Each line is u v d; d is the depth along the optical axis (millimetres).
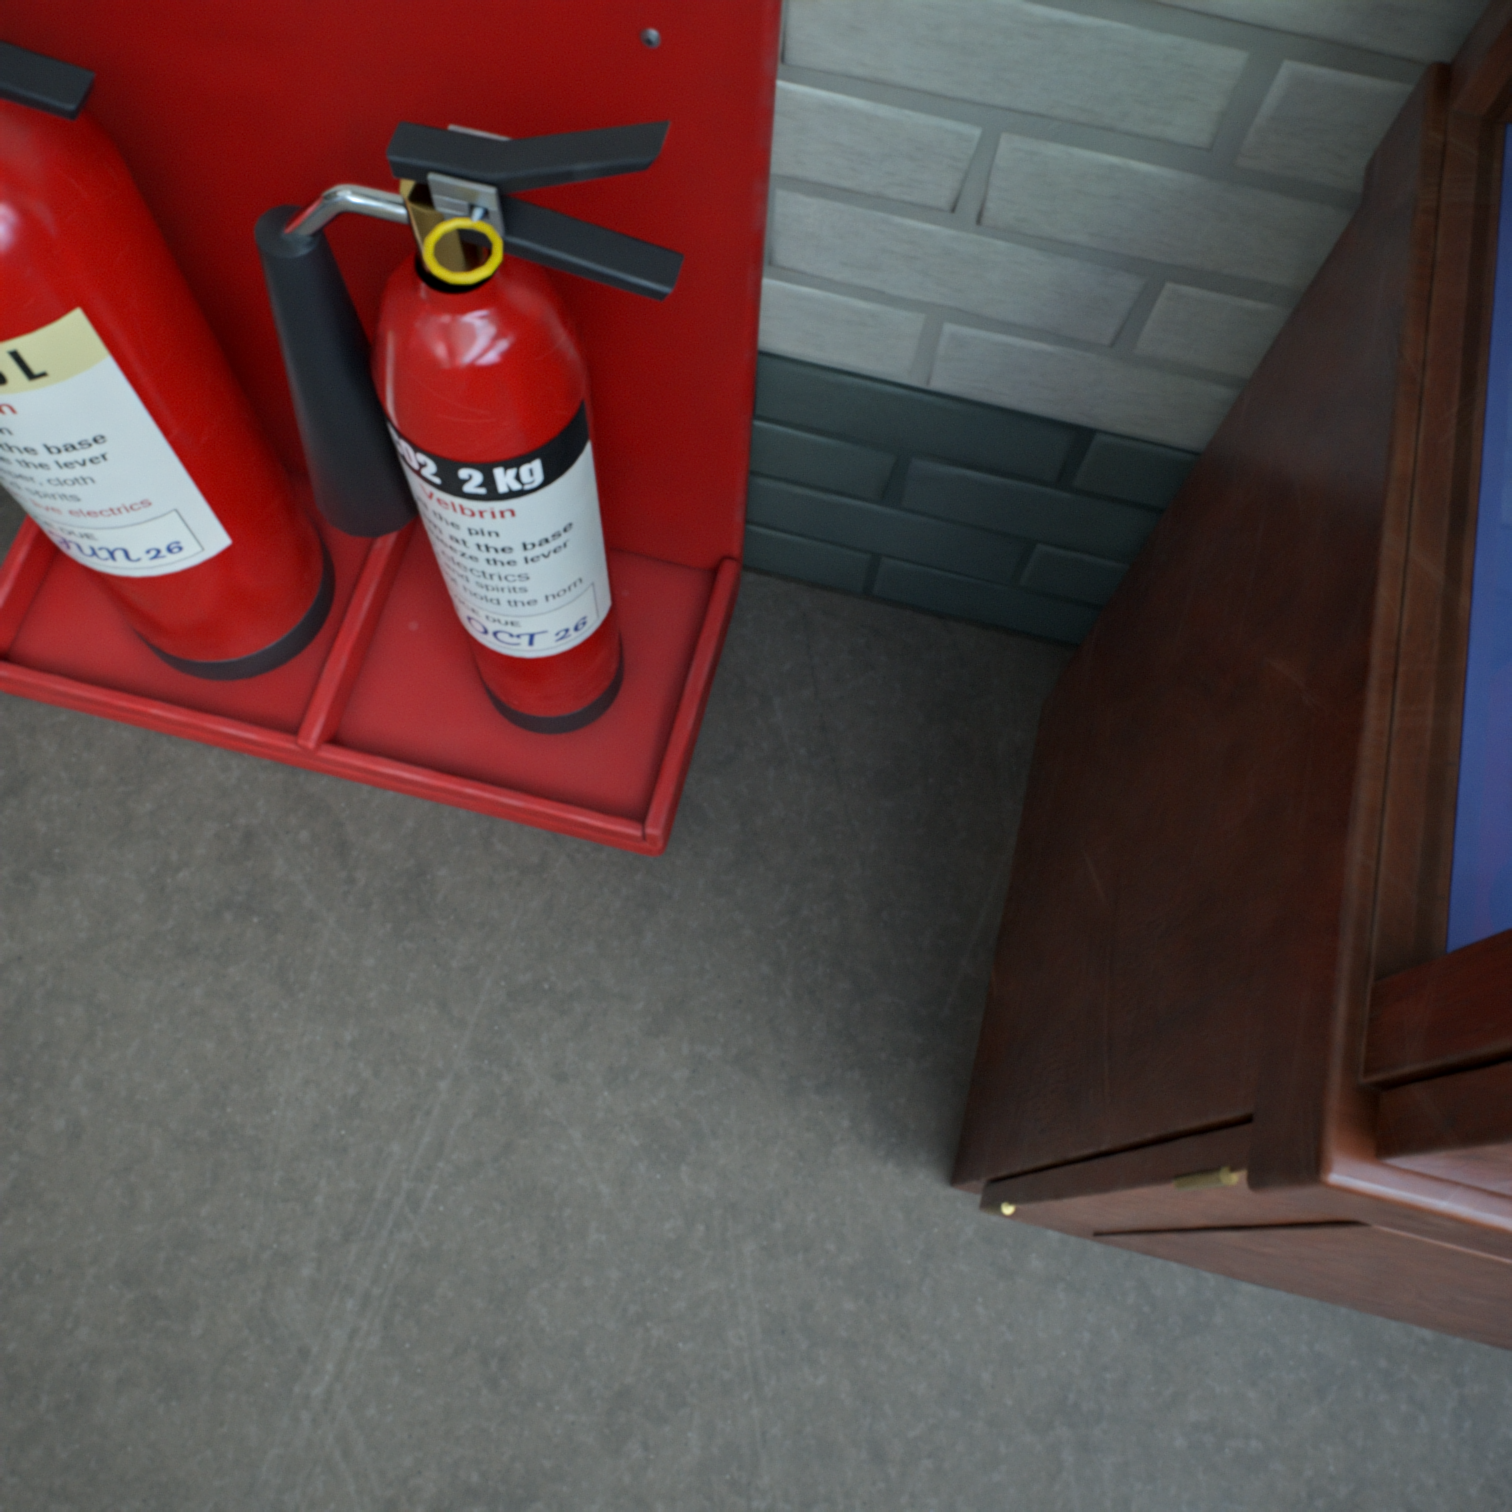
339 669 1051
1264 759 541
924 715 1137
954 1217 1001
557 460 737
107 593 970
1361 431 499
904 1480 941
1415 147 517
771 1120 1020
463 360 658
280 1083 1016
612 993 1048
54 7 721
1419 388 473
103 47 739
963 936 1074
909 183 728
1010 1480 944
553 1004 1044
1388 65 601
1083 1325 979
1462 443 466
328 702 1042
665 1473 937
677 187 730
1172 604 763
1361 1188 381
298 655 1096
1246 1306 988
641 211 754
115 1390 942
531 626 896
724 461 968
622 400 929
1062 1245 997
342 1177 995
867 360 877
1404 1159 365
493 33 664
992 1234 998
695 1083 1027
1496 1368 980
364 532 872
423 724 1080
